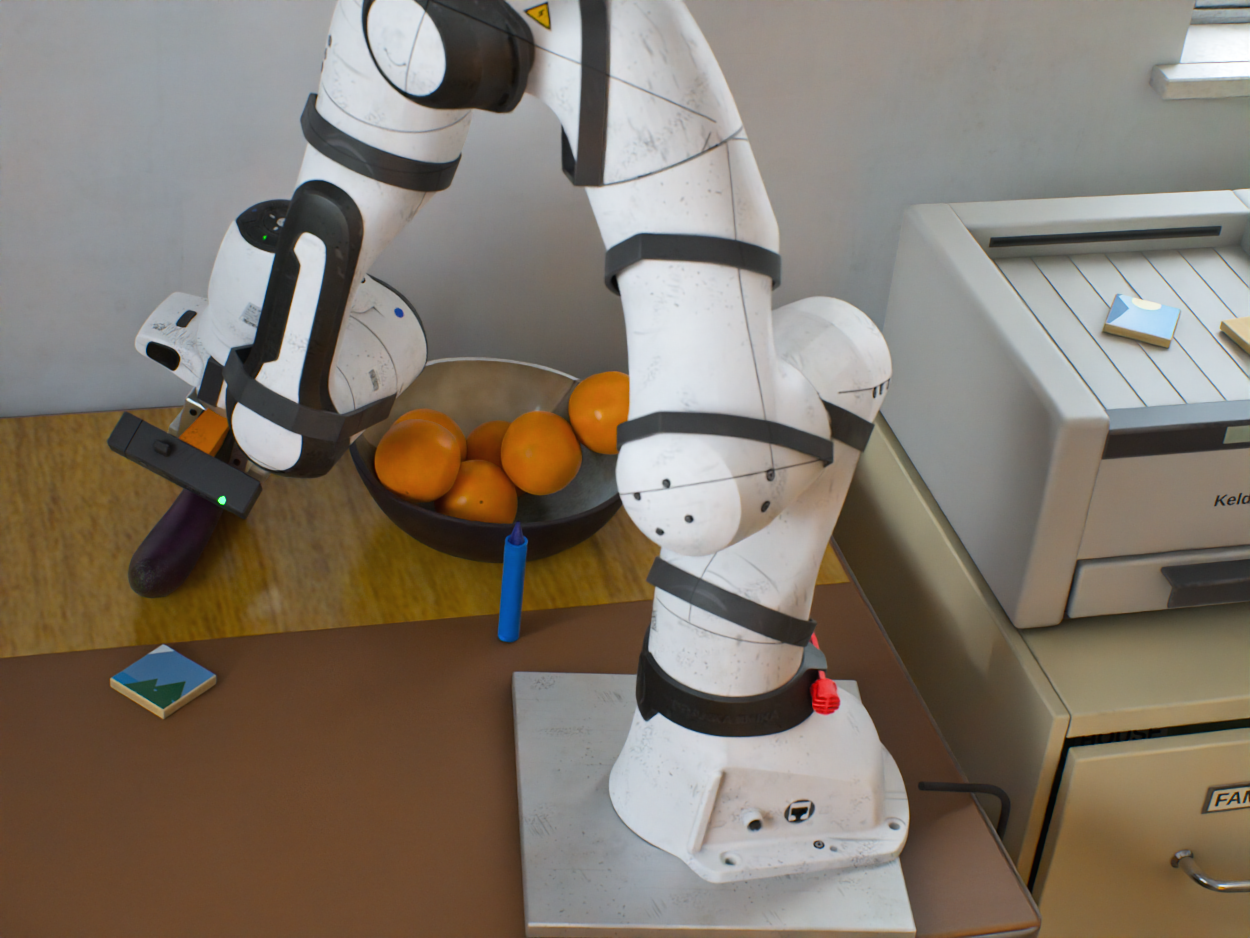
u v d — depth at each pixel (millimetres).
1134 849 2016
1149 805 1989
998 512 2020
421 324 1885
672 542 1551
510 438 2017
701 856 1743
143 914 1680
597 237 2271
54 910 1676
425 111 1666
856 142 2284
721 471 1517
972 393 2054
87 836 1738
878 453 2261
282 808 1780
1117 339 2078
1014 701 2004
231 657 1918
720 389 1534
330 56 1671
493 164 2198
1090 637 2022
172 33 2048
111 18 2027
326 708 1877
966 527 2087
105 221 2132
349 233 1697
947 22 2235
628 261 1533
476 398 2152
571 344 2332
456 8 1502
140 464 1941
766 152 2265
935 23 2232
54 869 1708
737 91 2220
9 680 1871
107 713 1850
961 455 2086
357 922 1692
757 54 2203
